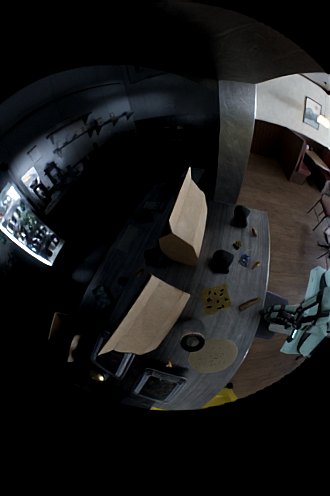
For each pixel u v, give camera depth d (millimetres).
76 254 1693
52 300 1029
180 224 294
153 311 181
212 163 1660
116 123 2595
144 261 493
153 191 1124
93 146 2227
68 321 277
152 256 428
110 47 80
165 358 204
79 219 1777
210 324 287
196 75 275
